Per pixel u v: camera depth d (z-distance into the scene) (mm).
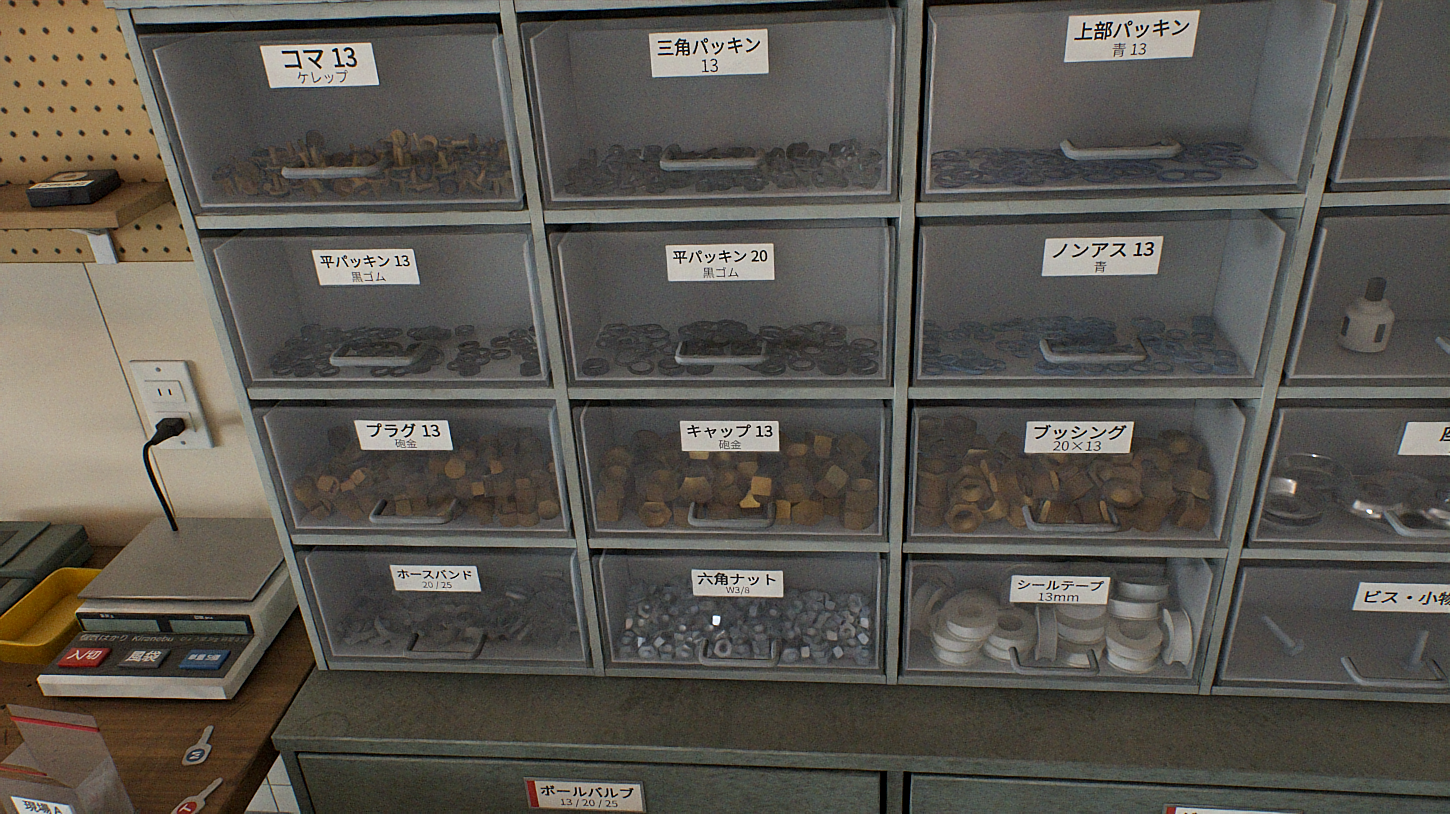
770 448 917
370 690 1077
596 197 835
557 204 852
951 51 857
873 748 975
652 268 971
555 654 1077
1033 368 885
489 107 914
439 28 1028
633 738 1001
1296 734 968
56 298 1234
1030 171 813
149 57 819
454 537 1007
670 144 915
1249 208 790
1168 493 925
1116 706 1007
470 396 931
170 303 1223
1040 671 970
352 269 873
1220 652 1005
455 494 1003
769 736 994
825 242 944
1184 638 995
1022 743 972
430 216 854
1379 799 932
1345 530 932
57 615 1256
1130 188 793
